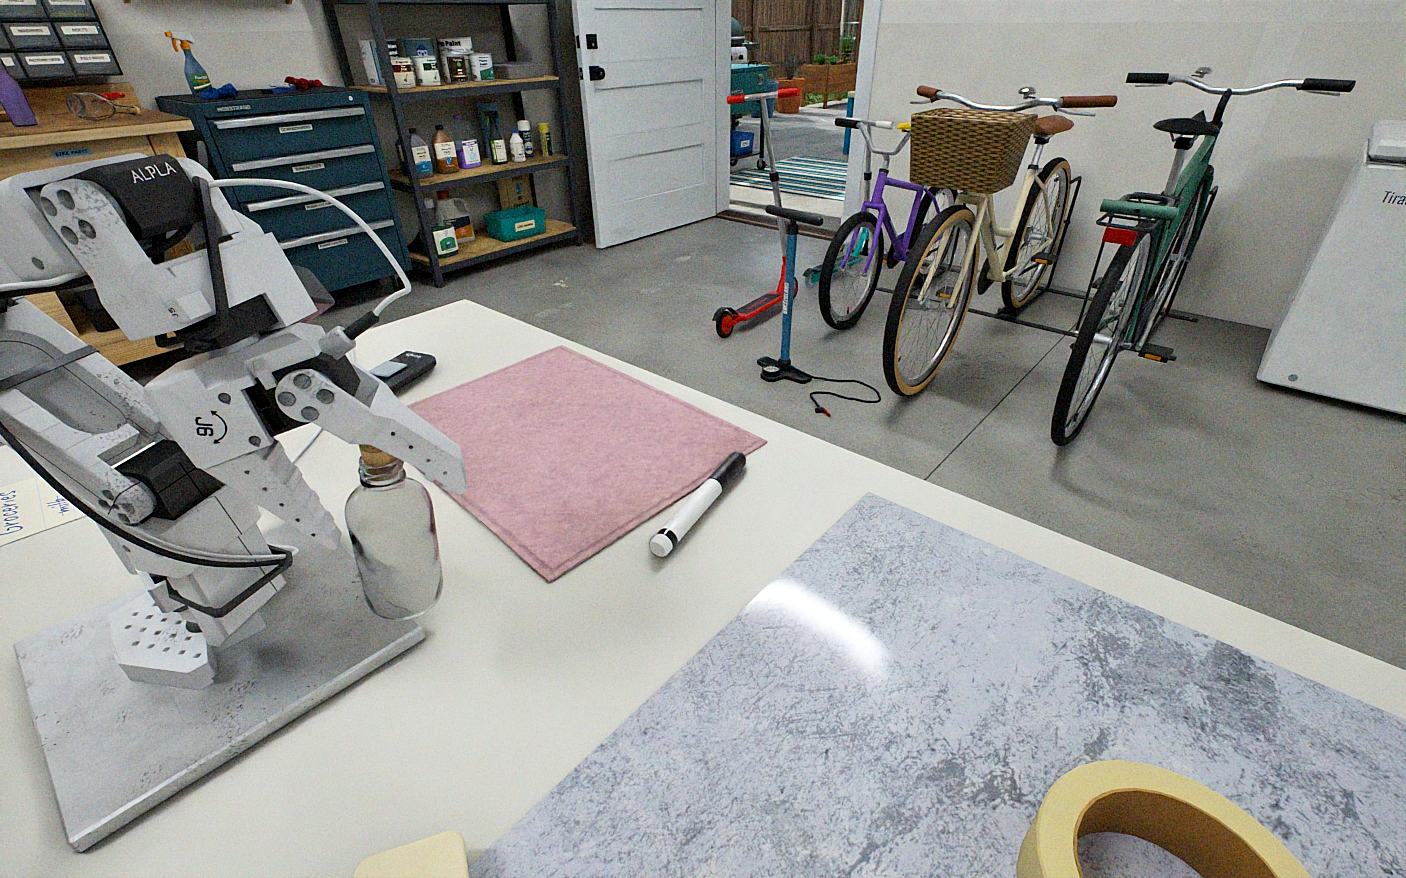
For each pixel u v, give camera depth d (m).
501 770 0.348
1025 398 2.446
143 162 0.240
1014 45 3.117
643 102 3.878
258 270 0.273
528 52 3.900
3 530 0.515
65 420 0.324
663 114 4.019
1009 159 1.966
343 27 3.155
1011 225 2.697
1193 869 0.304
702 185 4.467
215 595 0.356
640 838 0.317
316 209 2.926
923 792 0.335
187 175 0.256
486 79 3.350
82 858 0.314
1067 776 0.303
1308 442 2.181
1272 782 0.337
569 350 0.782
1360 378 2.287
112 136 2.241
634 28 3.653
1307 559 1.717
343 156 2.933
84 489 0.313
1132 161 3.018
